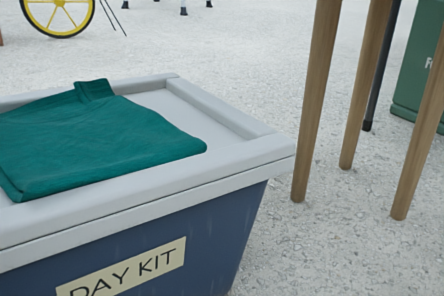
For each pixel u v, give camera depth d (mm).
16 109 492
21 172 353
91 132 436
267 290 551
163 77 605
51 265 328
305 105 655
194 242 428
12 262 295
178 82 587
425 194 791
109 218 329
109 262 367
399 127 1087
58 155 387
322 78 626
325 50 605
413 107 1103
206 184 380
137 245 377
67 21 2158
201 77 1395
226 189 398
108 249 357
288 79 1426
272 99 1233
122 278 389
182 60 1579
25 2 1656
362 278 580
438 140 1024
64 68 1406
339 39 2102
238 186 407
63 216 304
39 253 305
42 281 332
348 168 859
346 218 708
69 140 416
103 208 322
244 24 2349
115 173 349
